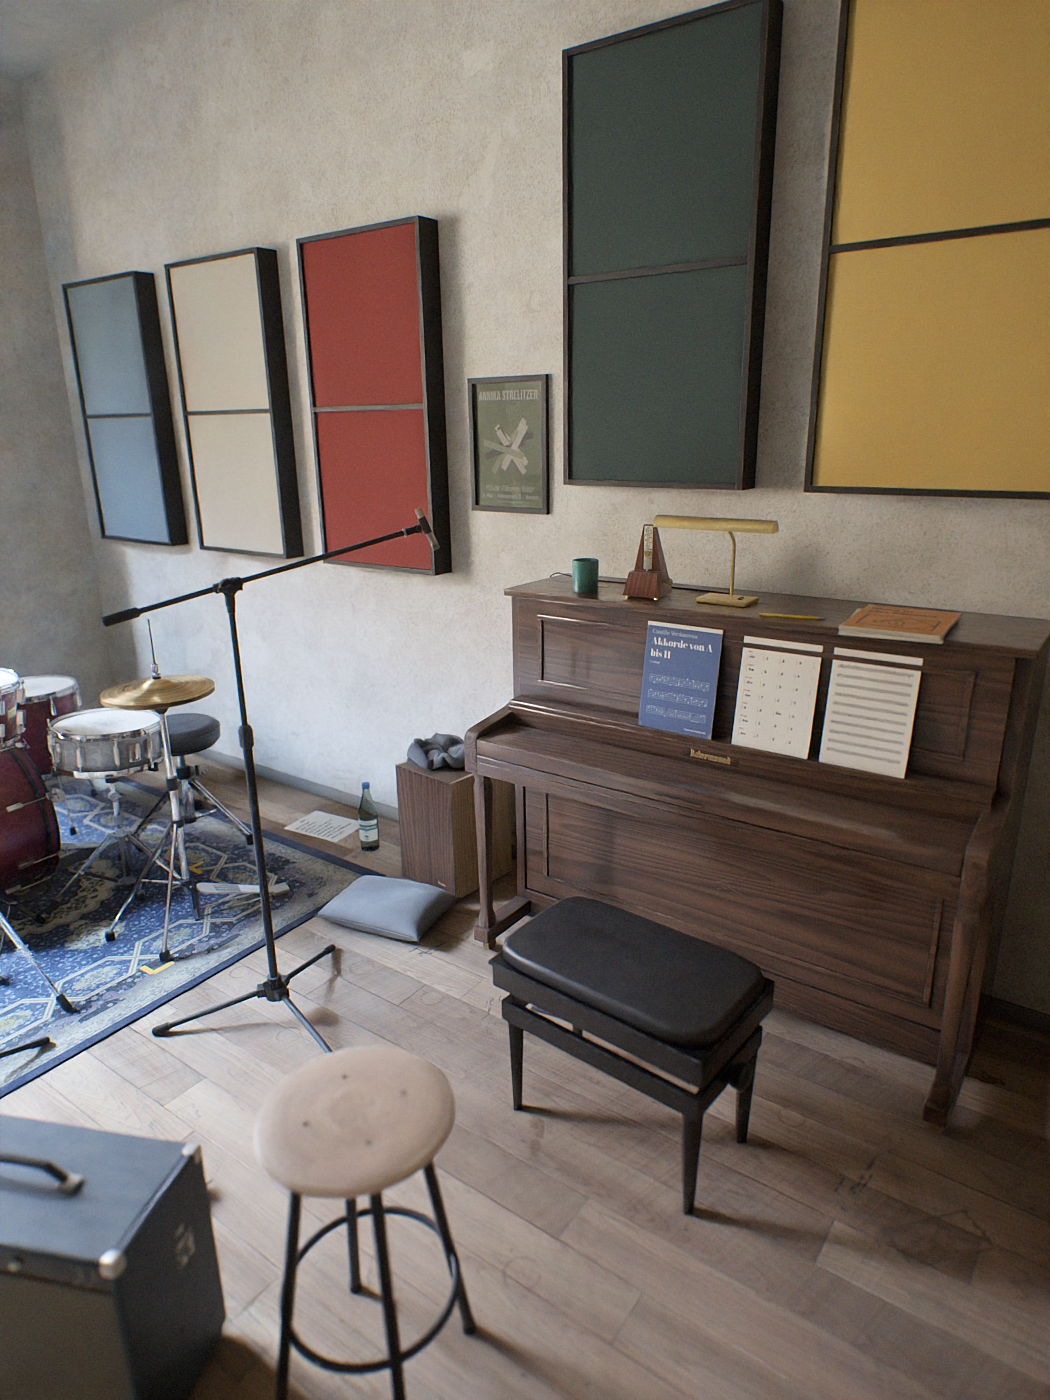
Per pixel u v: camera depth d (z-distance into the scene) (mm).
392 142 3068
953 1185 2032
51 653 4788
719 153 2363
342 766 4086
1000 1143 2147
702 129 2372
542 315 2896
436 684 3601
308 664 4044
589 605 2604
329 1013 2660
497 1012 2653
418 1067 1568
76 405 4619
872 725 2192
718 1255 1869
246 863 3574
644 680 2543
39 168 4291
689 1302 1770
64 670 4861
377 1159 1372
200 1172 1596
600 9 2540
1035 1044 2484
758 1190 2026
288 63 3245
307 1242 1660
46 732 3763
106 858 3632
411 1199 2016
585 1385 1621
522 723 2811
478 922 3134
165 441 4161
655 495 2822
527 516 3131
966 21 1985
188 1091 2354
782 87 2317
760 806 2190
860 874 2077
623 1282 1814
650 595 2565
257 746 4440
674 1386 1617
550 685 2777
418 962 2907
